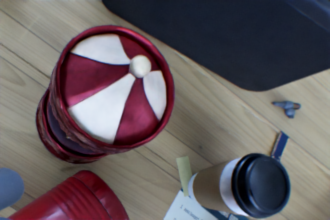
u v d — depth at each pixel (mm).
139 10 369
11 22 367
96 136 254
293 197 462
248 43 351
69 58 254
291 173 465
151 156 401
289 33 316
